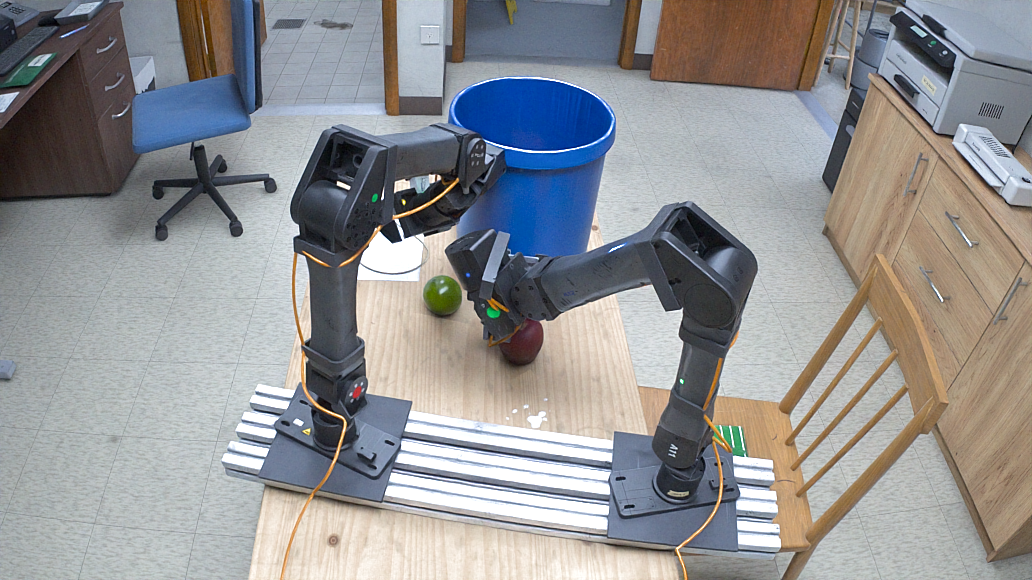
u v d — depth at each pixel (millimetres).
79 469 1817
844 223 2666
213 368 2150
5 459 1802
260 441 1064
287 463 1004
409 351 1250
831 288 2620
